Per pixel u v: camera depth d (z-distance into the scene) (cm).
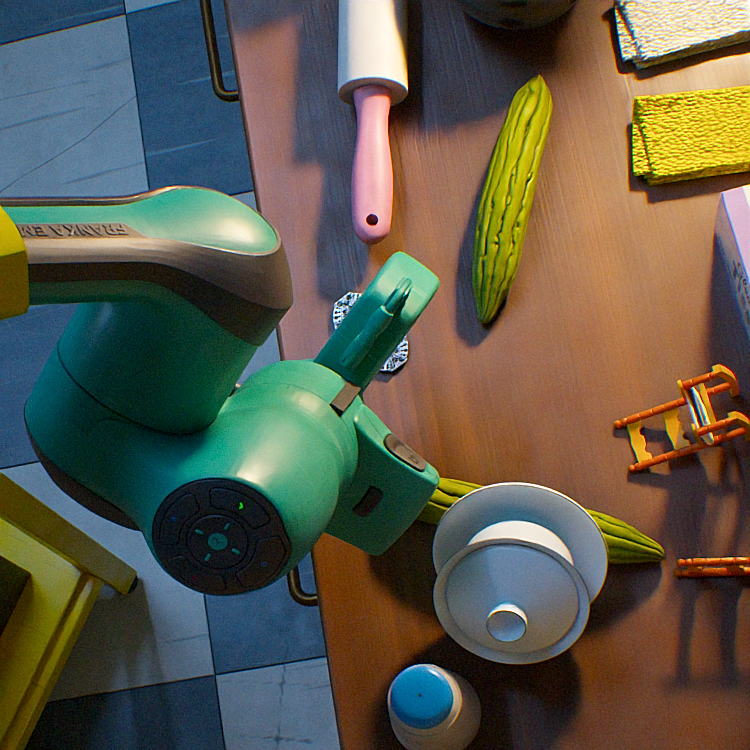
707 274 114.8
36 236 78.1
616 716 108.7
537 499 106.6
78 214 81.3
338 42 122.5
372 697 112.7
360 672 113.3
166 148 211.3
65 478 89.8
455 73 123.1
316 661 190.2
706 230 115.6
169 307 83.2
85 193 212.2
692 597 109.5
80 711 195.0
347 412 95.2
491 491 106.5
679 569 109.7
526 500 107.0
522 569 102.3
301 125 124.8
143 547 198.4
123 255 80.2
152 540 85.4
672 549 110.6
